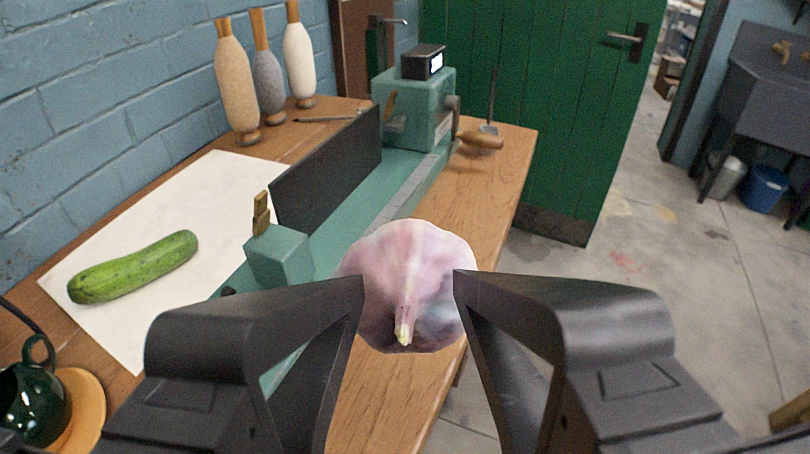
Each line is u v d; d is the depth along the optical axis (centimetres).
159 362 5.0
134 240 44.8
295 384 8.7
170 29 50.6
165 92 54.0
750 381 109.5
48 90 36.8
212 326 5.2
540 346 5.6
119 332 33.4
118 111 47.3
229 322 5.3
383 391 29.7
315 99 80.7
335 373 9.3
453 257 13.1
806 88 153.1
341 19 86.3
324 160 38.3
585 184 150.0
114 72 44.6
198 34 55.8
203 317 5.4
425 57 45.3
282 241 31.9
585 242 167.0
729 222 184.3
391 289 12.5
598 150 138.1
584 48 117.3
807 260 156.6
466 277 10.5
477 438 106.7
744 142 199.1
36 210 39.5
